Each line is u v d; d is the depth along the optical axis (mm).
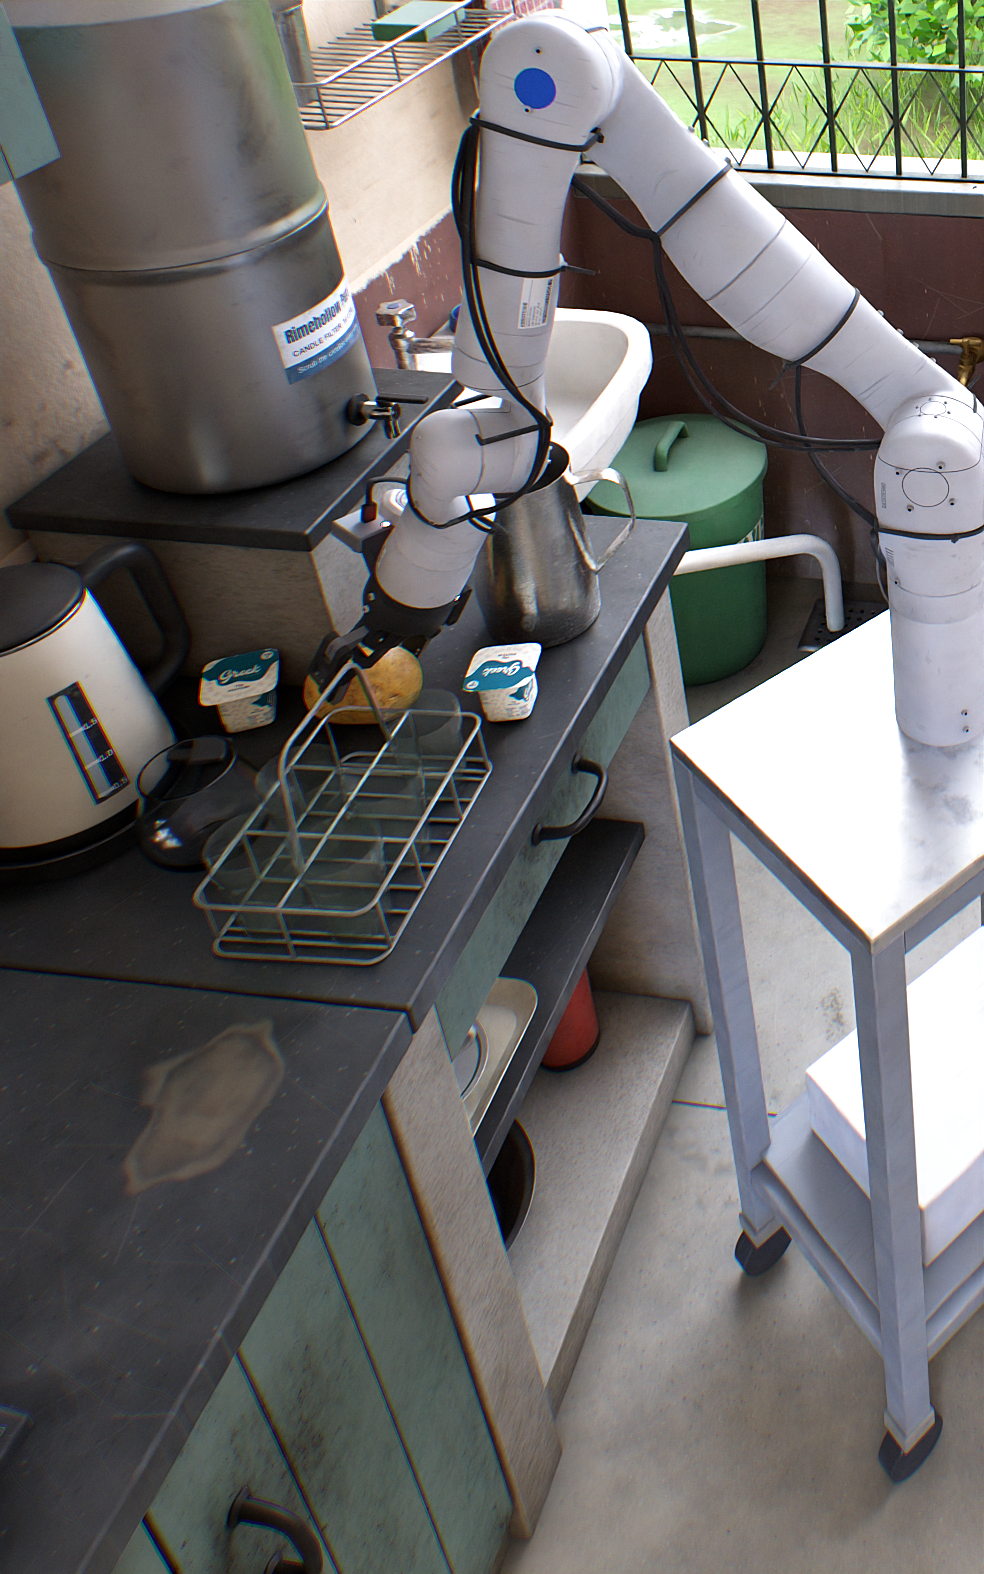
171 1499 911
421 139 1957
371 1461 1146
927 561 1164
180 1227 943
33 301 1334
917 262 2402
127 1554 877
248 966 1110
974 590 1194
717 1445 1529
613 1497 1493
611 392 1862
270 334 1264
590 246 2488
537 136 1008
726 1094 1529
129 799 1212
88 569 1217
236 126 1189
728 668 2532
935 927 1149
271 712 1329
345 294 1350
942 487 1122
